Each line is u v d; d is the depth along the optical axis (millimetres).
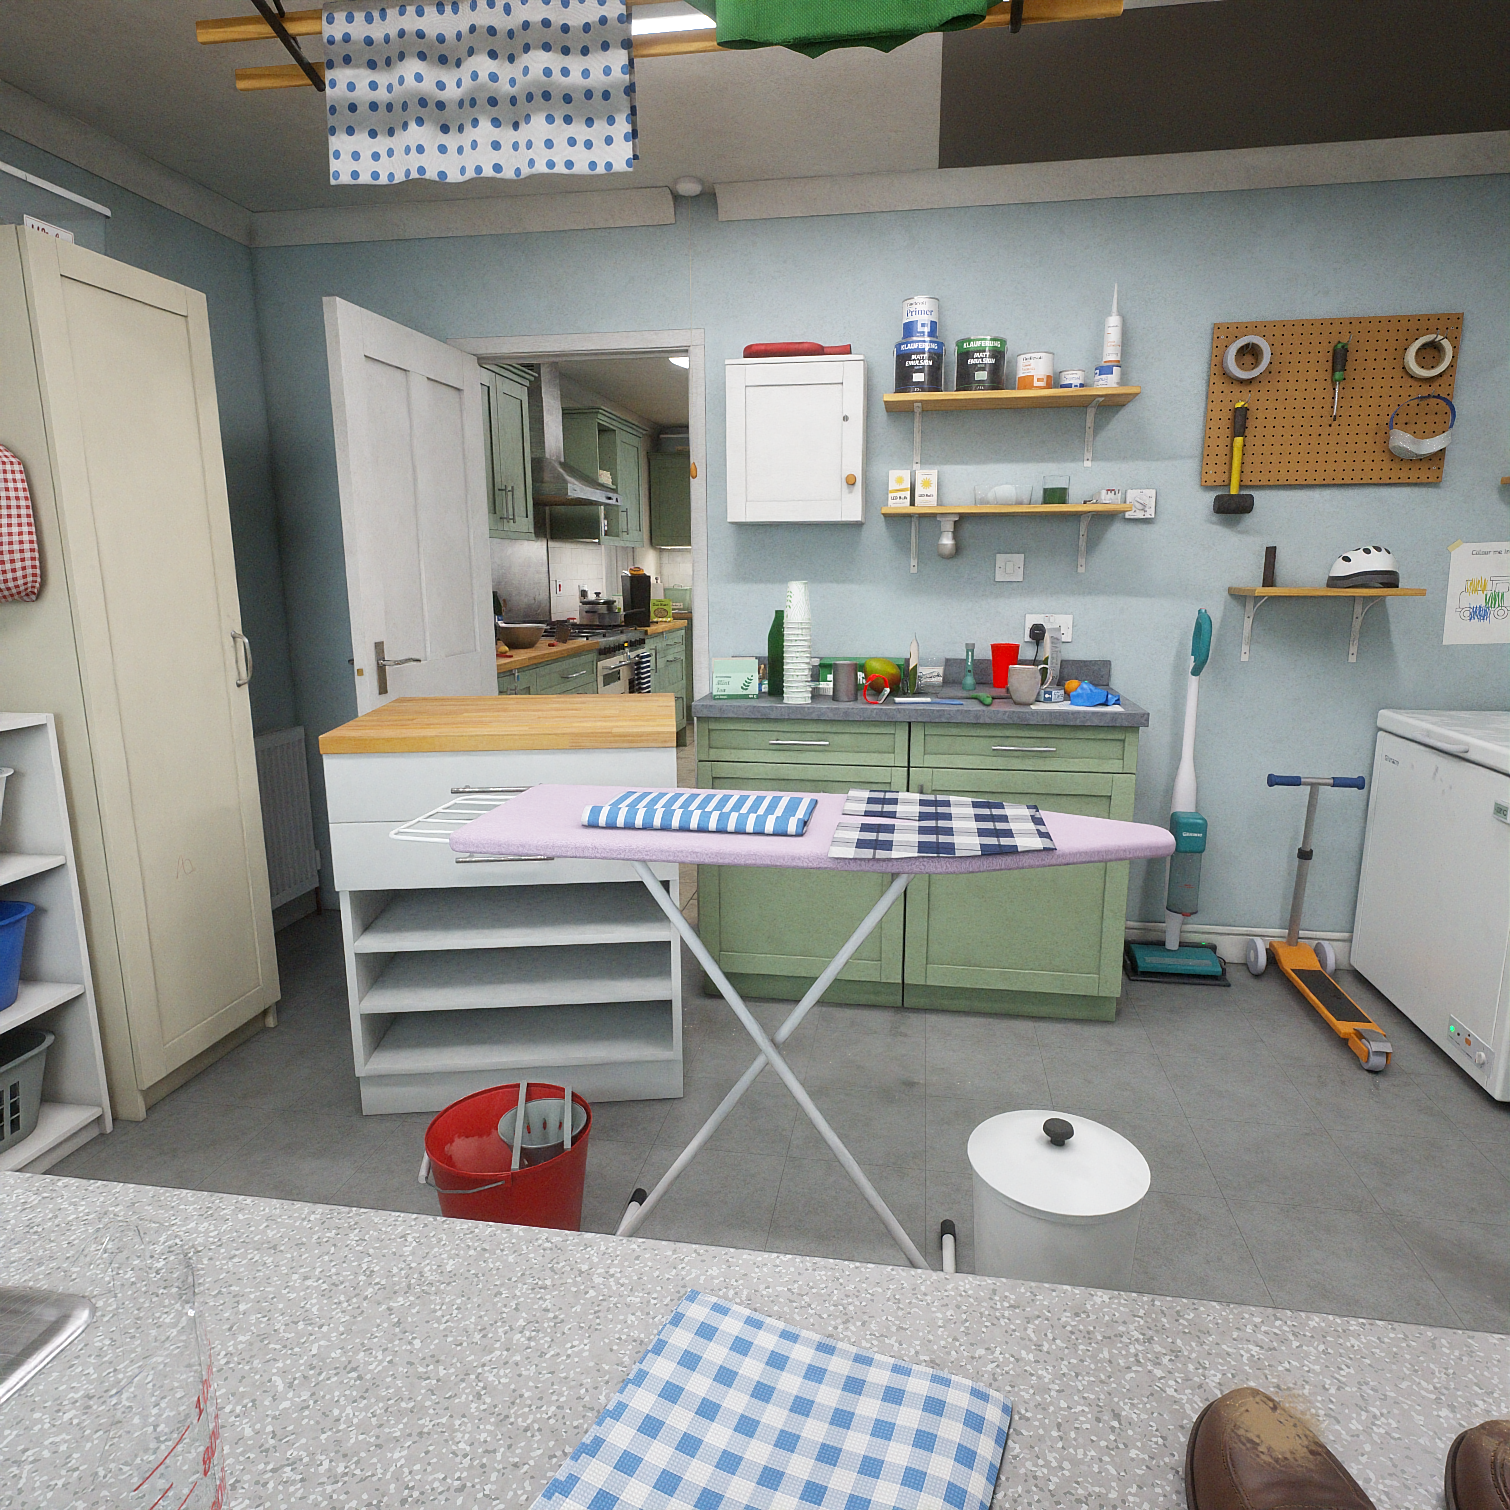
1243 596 3001
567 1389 456
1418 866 2704
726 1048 2645
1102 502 2845
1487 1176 2091
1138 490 2966
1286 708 3043
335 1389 456
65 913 2156
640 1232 1917
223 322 3170
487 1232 563
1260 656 3026
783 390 2938
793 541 3185
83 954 2175
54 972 2191
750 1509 394
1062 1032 2732
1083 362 2946
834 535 3161
